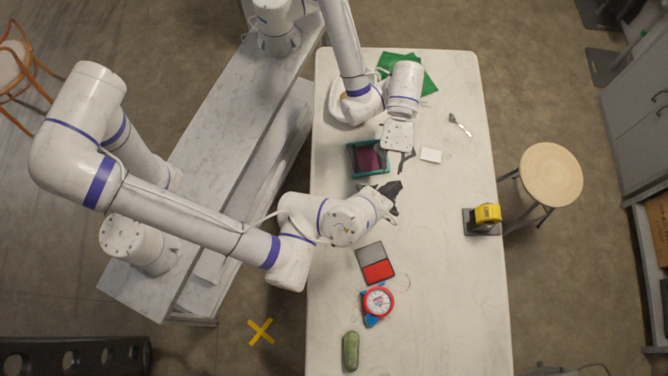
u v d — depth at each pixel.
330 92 1.687
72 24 2.857
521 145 2.495
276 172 2.272
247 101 1.710
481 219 1.432
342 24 1.177
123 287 1.445
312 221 0.995
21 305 2.145
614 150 2.436
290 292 2.196
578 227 2.312
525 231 2.307
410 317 1.446
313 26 1.847
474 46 2.754
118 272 1.463
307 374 1.380
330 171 1.639
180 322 1.588
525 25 2.829
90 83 0.747
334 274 1.500
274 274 0.960
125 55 2.740
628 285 2.187
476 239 1.543
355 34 1.189
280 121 2.267
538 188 1.751
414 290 1.479
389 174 1.634
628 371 2.018
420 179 1.627
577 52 2.754
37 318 2.122
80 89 0.737
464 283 1.487
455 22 2.827
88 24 2.851
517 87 2.642
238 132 1.660
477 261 1.514
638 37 2.349
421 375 1.377
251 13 2.386
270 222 2.329
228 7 2.875
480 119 1.721
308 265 0.994
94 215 2.339
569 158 1.801
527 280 2.210
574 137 2.517
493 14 2.859
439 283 1.487
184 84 2.648
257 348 2.094
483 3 2.895
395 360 1.395
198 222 0.855
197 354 2.079
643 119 2.149
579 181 1.762
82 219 2.330
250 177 2.154
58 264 2.234
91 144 0.757
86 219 2.331
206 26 2.816
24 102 2.622
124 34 2.806
